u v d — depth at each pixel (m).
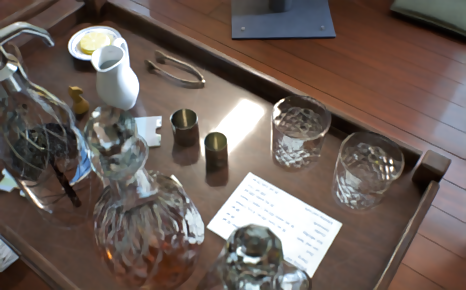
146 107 0.716
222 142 0.640
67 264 0.553
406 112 1.612
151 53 0.797
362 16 1.966
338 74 1.740
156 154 0.657
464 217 1.346
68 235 0.578
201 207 0.600
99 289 0.533
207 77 0.756
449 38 1.864
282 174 0.631
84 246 0.568
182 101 0.723
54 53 0.801
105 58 0.670
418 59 1.787
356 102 1.646
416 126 1.570
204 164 0.644
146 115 0.705
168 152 0.659
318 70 1.756
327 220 0.583
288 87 0.697
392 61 1.782
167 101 0.723
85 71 0.771
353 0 2.041
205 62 0.780
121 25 0.849
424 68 1.755
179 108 0.713
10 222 0.591
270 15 1.961
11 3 2.070
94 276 0.543
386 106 1.631
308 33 1.880
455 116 1.596
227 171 0.636
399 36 1.877
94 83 0.752
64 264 0.553
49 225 0.587
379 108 1.626
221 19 1.969
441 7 1.875
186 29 1.929
